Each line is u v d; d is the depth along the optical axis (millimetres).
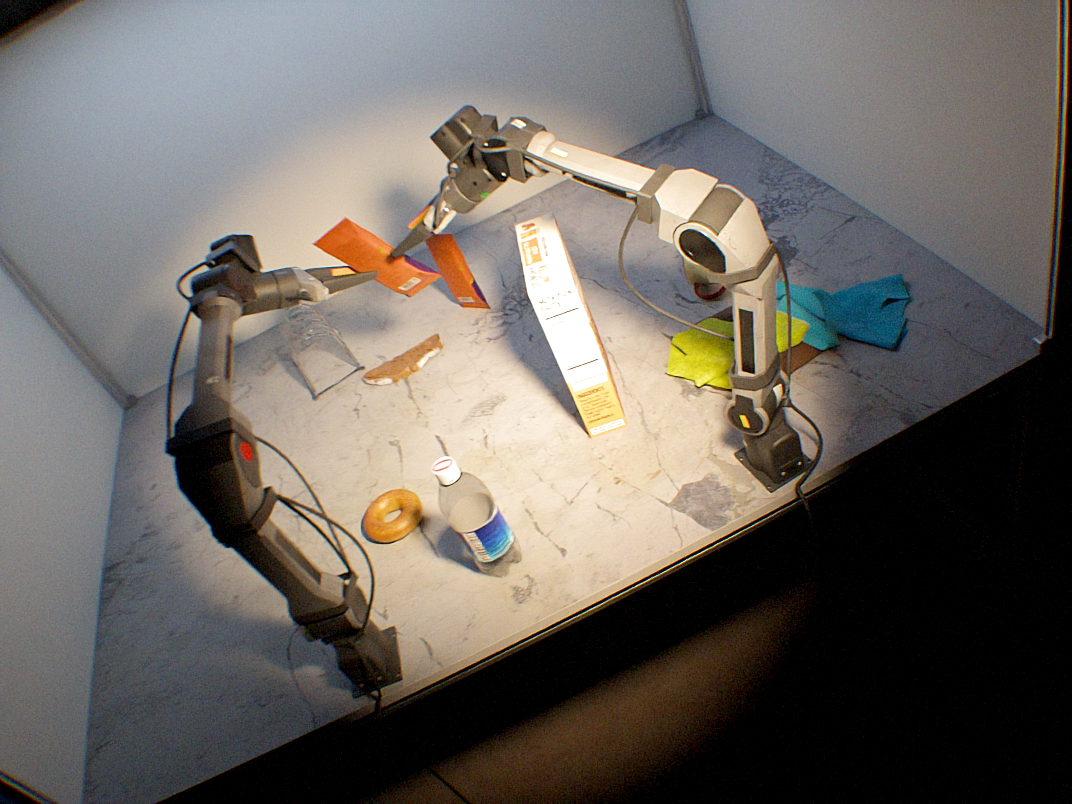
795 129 1648
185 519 1576
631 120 1980
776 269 962
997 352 1187
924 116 1219
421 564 1286
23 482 1426
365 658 1098
